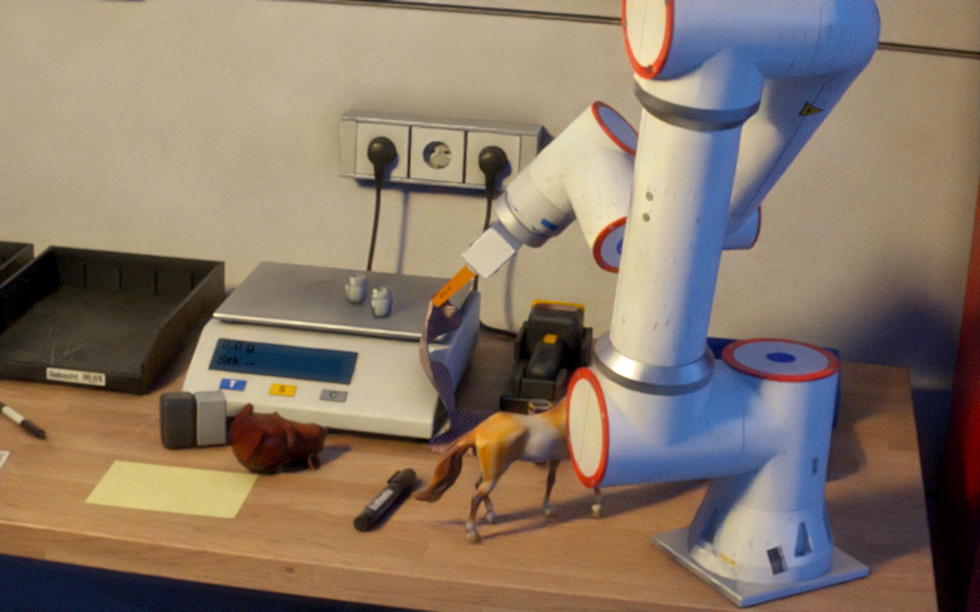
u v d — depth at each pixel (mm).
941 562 2539
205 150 2709
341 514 2047
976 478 2266
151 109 2701
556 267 2690
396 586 1931
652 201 1746
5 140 2747
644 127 1735
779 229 2628
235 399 2243
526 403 2337
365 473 2152
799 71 1699
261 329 2325
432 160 2633
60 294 2636
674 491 2150
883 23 2521
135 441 2197
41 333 2486
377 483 2129
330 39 2634
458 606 1928
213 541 1966
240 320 2324
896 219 2600
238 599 2925
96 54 2688
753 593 1898
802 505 1919
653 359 1813
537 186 2110
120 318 2557
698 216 1744
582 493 2133
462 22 2601
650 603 1897
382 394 2243
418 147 2612
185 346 2480
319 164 2692
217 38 2656
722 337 2687
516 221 2129
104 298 2630
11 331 2486
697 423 1854
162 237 2759
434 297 2212
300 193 2709
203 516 2021
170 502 2048
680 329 1800
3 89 2724
